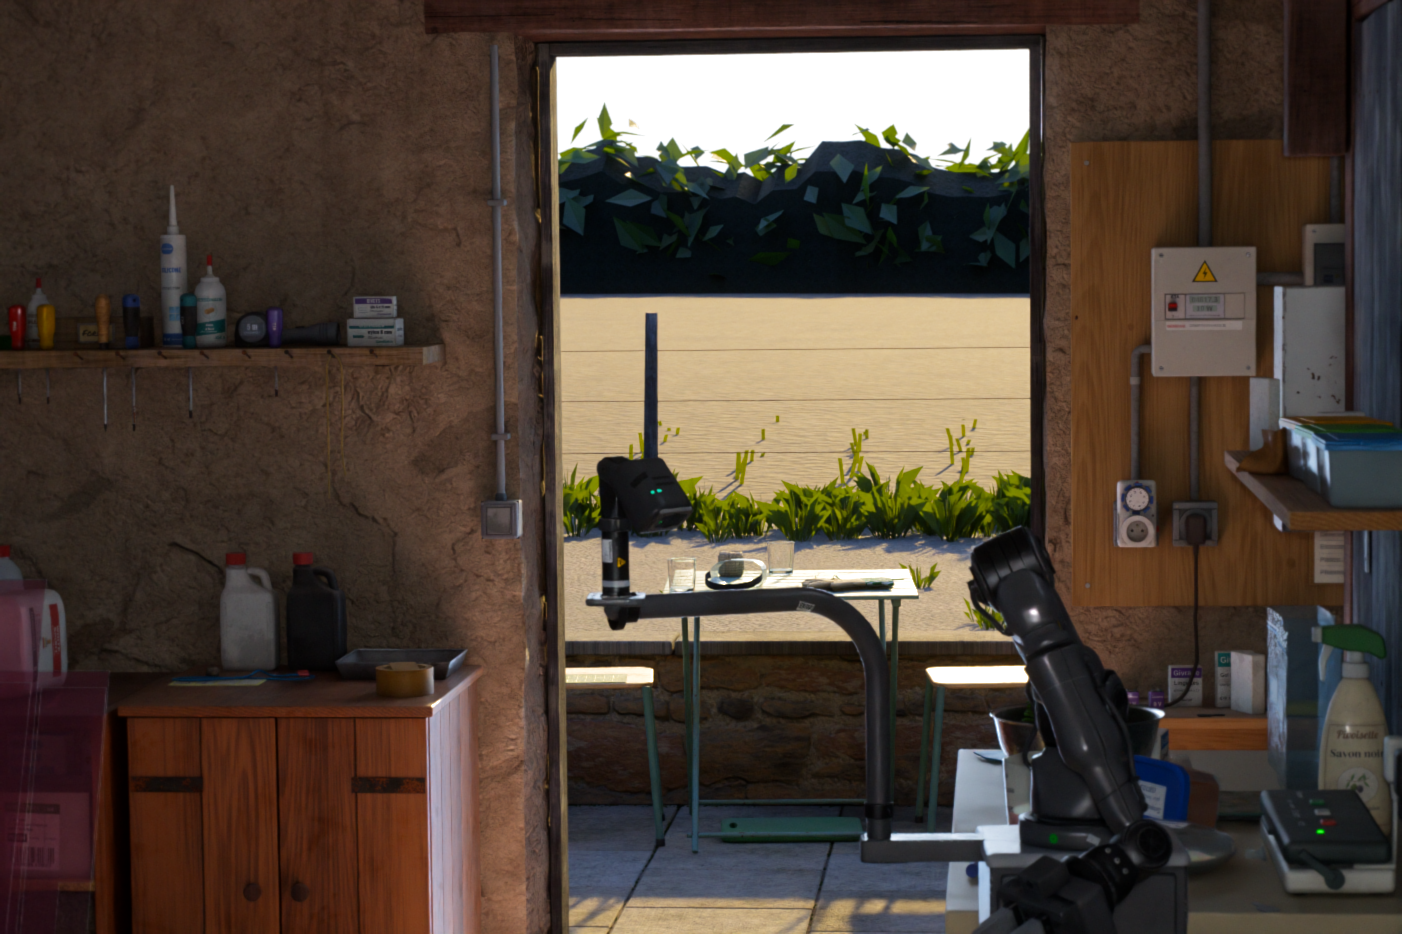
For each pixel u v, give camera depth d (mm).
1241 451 4795
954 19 6100
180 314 6075
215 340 6163
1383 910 3730
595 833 9219
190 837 5755
